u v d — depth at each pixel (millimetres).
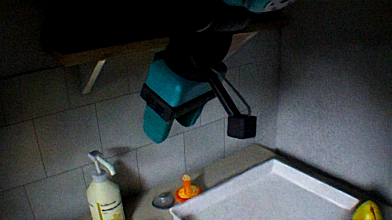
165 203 838
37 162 692
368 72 883
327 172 1068
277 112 1199
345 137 987
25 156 671
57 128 708
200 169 1007
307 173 880
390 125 855
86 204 794
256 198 854
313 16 994
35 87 658
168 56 384
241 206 825
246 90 1060
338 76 968
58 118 705
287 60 1116
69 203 763
